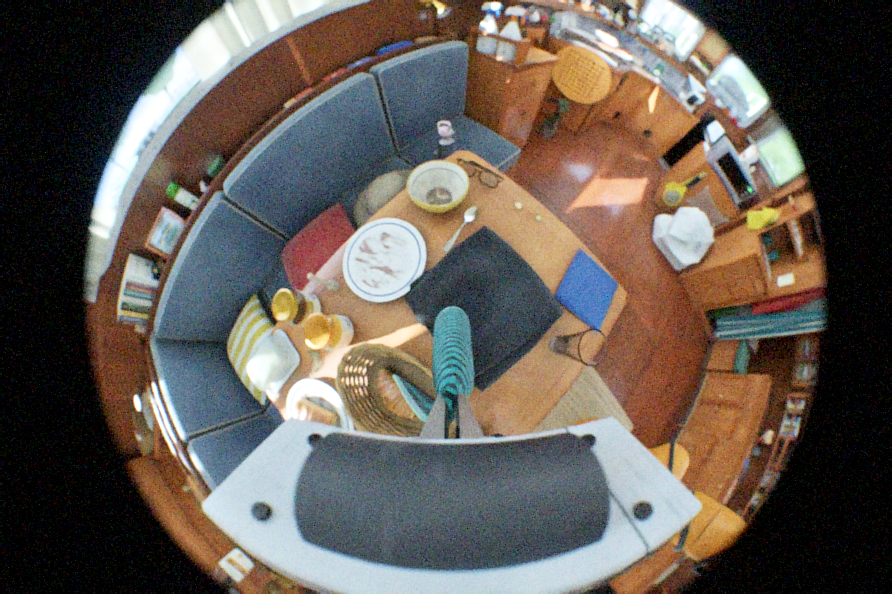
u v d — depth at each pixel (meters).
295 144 0.437
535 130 1.440
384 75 0.448
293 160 0.475
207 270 0.413
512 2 0.389
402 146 0.819
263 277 0.693
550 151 1.398
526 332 0.423
